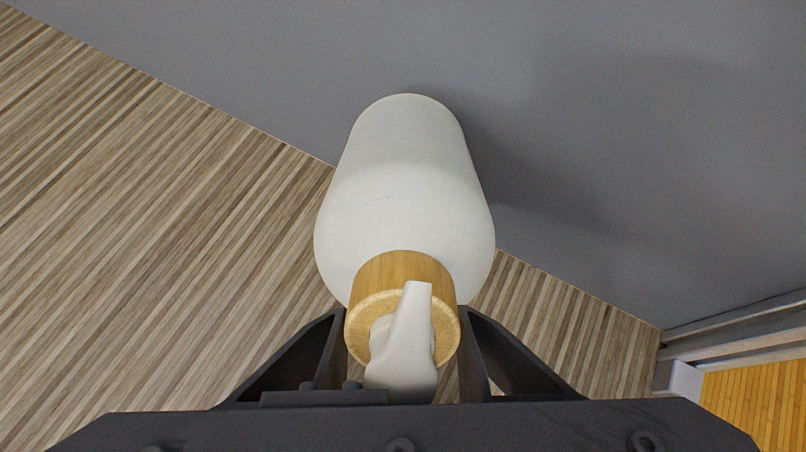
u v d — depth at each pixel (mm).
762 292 291
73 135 424
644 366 382
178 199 406
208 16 328
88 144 422
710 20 173
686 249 291
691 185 245
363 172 159
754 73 181
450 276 145
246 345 356
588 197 295
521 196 330
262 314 368
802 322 256
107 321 353
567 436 68
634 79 209
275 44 318
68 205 393
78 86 450
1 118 424
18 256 368
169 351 348
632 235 306
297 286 382
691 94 201
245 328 362
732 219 251
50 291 359
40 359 336
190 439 67
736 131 206
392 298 124
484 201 169
